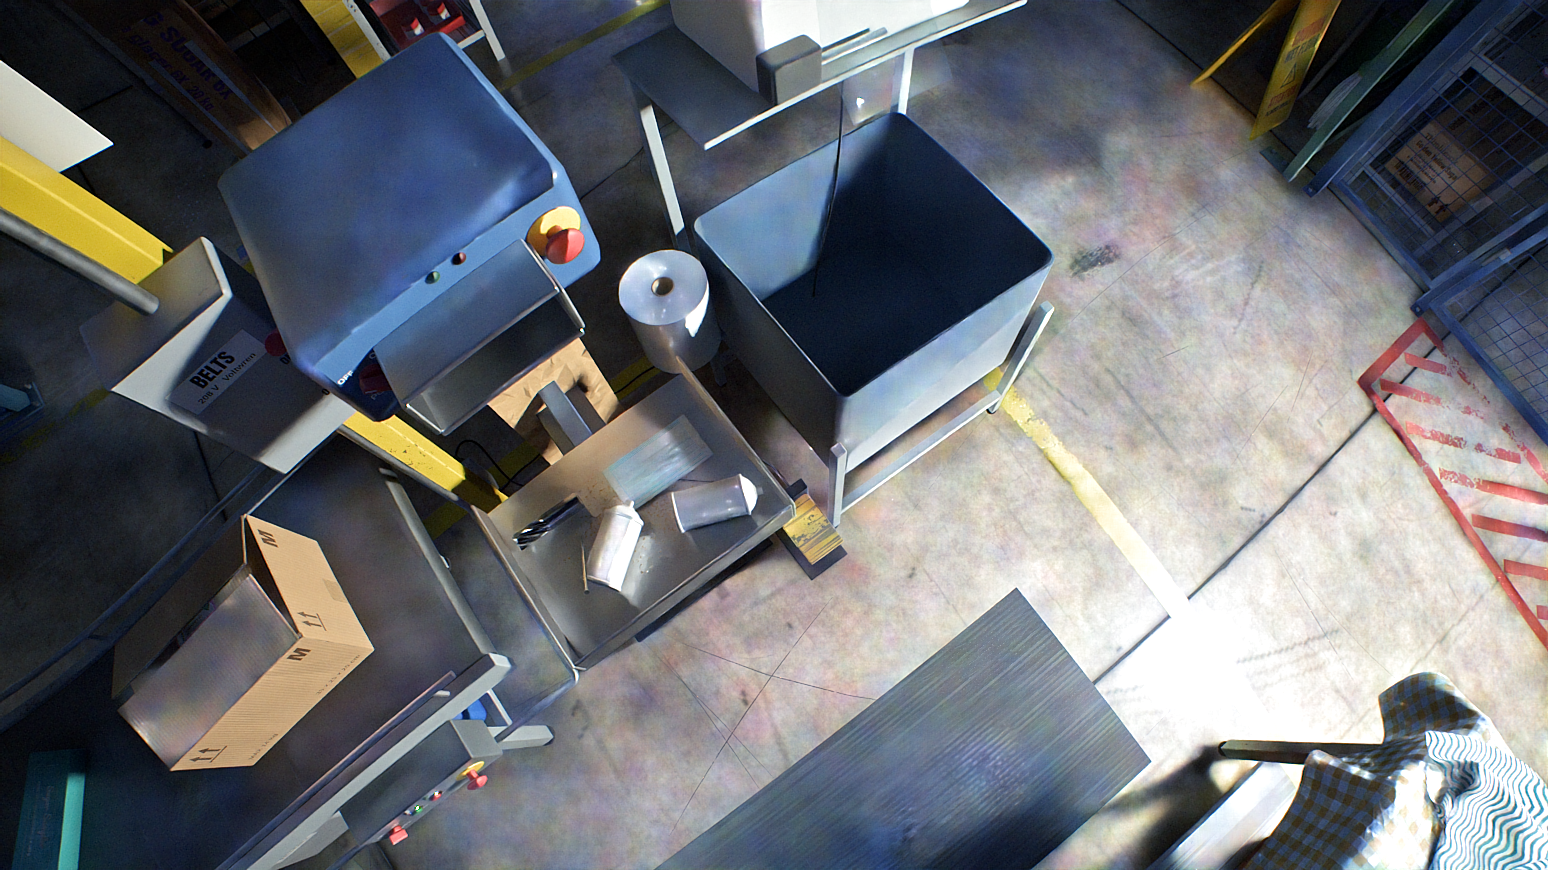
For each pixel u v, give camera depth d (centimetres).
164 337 55.1
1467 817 87.1
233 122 184.3
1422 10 148.6
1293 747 144.2
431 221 56.2
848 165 139.9
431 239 55.9
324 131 59.2
